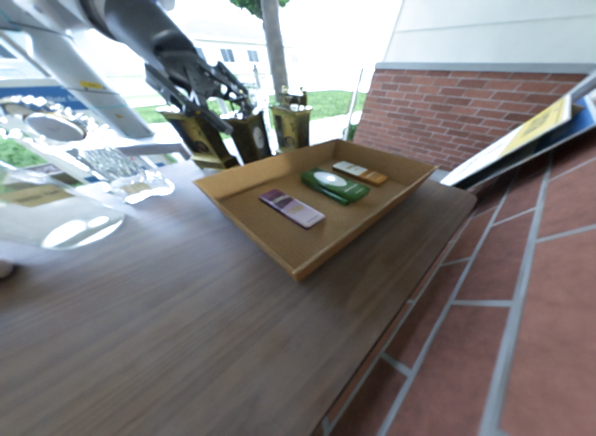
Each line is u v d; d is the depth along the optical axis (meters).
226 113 2.926
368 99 1.752
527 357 0.087
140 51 0.180
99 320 0.153
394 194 0.302
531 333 0.095
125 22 0.162
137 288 0.175
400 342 0.175
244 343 0.142
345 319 0.156
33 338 0.143
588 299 0.089
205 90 0.215
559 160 0.266
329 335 0.147
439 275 0.237
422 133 1.637
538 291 0.112
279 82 4.206
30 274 0.186
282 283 0.181
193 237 0.227
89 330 0.148
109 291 0.173
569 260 0.115
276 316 0.157
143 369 0.129
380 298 0.170
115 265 0.195
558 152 0.298
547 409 0.068
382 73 1.521
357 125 2.057
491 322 0.119
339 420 0.146
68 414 0.112
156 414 0.113
